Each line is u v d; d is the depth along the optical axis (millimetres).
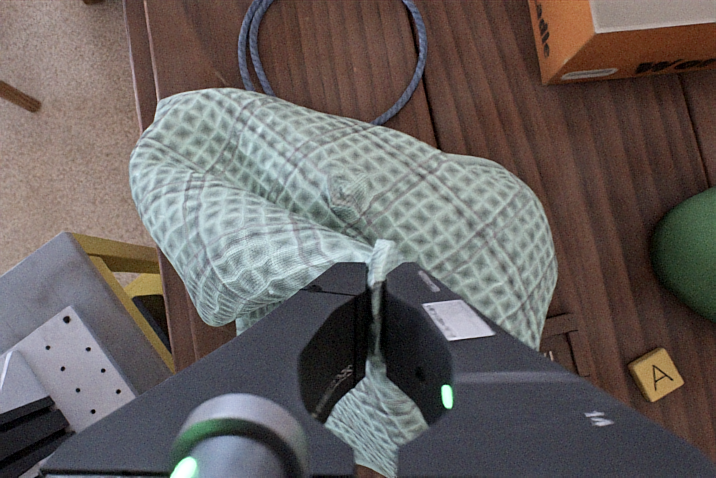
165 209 188
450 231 212
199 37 281
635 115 284
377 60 283
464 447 61
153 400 71
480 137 279
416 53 287
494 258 217
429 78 283
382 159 218
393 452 176
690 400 265
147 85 301
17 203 1003
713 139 283
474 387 73
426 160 225
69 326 510
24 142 1018
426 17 287
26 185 1007
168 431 64
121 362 517
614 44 237
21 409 454
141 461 59
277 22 284
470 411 68
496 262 217
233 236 161
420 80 283
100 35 1050
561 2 250
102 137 1024
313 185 204
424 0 288
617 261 273
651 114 284
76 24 1051
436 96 281
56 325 510
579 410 67
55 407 500
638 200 278
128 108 1033
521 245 223
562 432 63
